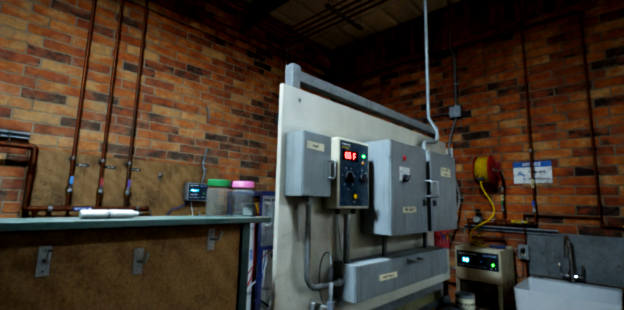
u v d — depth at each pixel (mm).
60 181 2276
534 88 2873
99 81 2517
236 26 3493
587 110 2603
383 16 3755
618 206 2411
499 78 3080
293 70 1181
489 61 3161
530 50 2931
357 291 1145
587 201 2535
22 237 639
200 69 3145
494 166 2888
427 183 1569
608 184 2464
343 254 1219
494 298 2481
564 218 2619
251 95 3562
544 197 2727
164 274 826
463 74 3318
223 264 948
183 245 867
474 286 2586
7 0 2167
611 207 2436
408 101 3711
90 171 2409
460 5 3429
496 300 2470
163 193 2777
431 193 1485
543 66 2847
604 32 2590
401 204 1335
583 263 2502
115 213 704
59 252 678
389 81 3919
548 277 2643
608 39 2568
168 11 2961
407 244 1641
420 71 3654
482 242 2754
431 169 1572
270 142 3701
